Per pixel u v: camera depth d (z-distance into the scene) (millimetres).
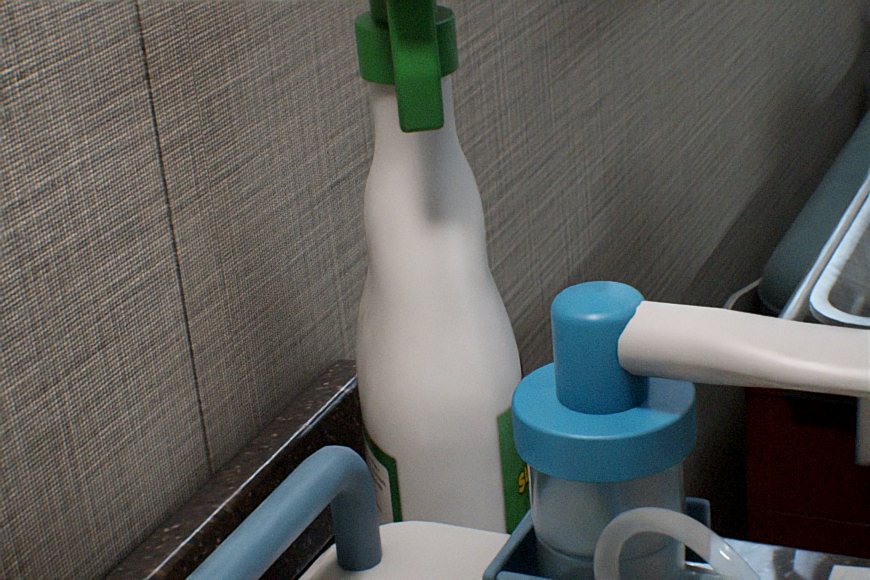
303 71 695
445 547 511
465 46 834
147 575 597
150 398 620
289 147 691
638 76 1069
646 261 1119
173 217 619
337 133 726
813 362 414
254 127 666
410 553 509
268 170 678
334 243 733
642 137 1087
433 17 540
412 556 508
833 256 759
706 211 1232
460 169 595
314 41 701
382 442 601
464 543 512
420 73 542
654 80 1098
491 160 875
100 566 602
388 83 576
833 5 1531
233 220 659
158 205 612
